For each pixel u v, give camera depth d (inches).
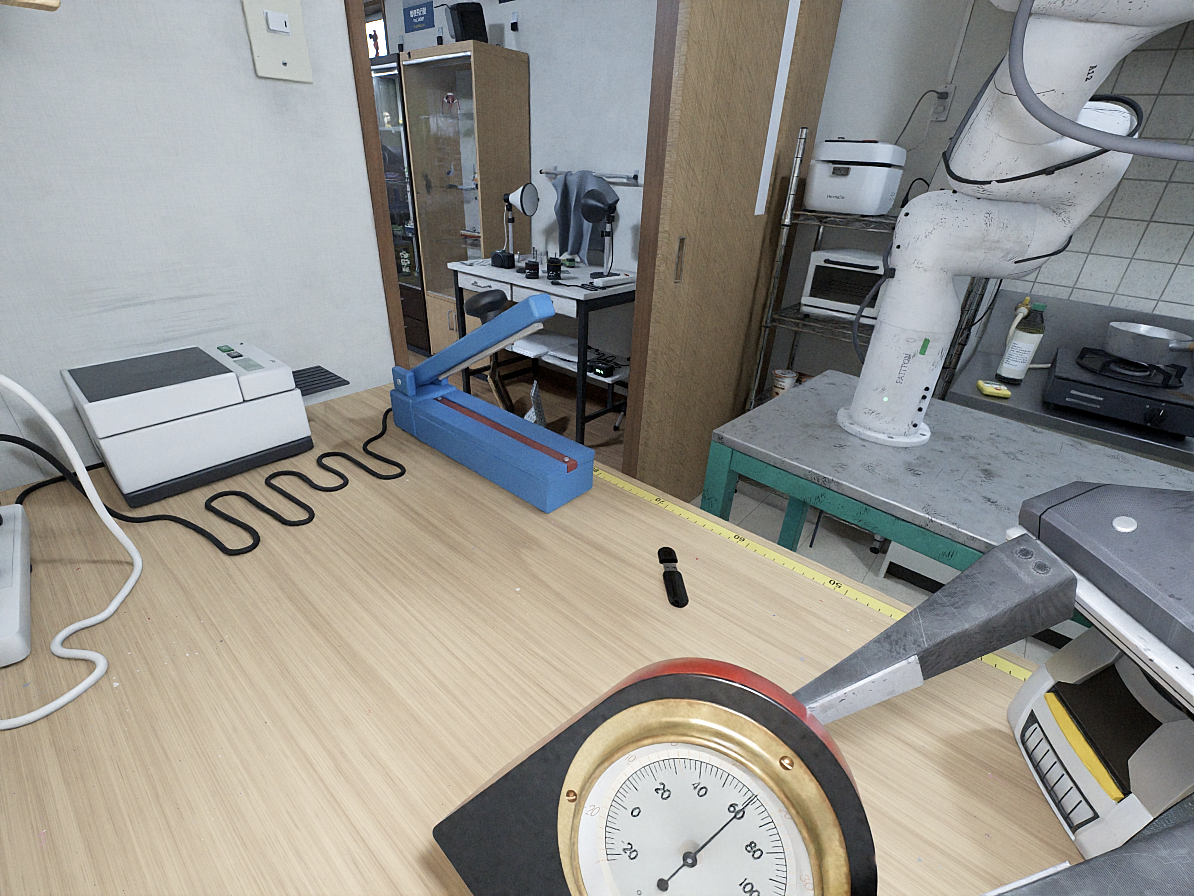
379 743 13.00
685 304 59.54
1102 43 15.90
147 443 20.27
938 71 61.77
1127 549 5.94
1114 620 6.05
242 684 14.23
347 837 11.11
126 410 19.40
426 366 25.66
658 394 61.82
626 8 83.50
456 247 126.30
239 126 25.22
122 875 10.21
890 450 27.26
